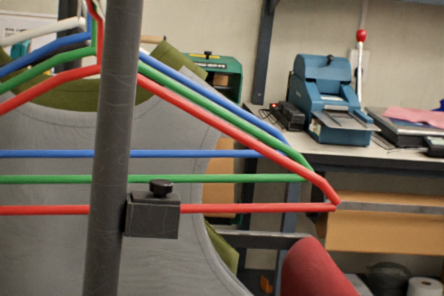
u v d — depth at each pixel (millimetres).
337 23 3834
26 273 1127
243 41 3793
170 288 1184
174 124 1142
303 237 1538
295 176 972
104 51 699
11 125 1100
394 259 4118
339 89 3532
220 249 1415
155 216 727
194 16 3739
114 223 724
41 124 1110
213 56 3447
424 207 3286
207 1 3734
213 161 3580
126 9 687
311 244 1483
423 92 3959
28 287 1131
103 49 701
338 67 3528
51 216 1128
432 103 3977
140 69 921
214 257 1194
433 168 3237
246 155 1053
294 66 3640
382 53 3893
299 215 4003
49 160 1114
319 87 3514
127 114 707
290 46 3827
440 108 3800
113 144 709
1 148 1104
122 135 709
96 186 719
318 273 1400
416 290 3677
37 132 1107
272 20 3724
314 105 3389
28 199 1113
